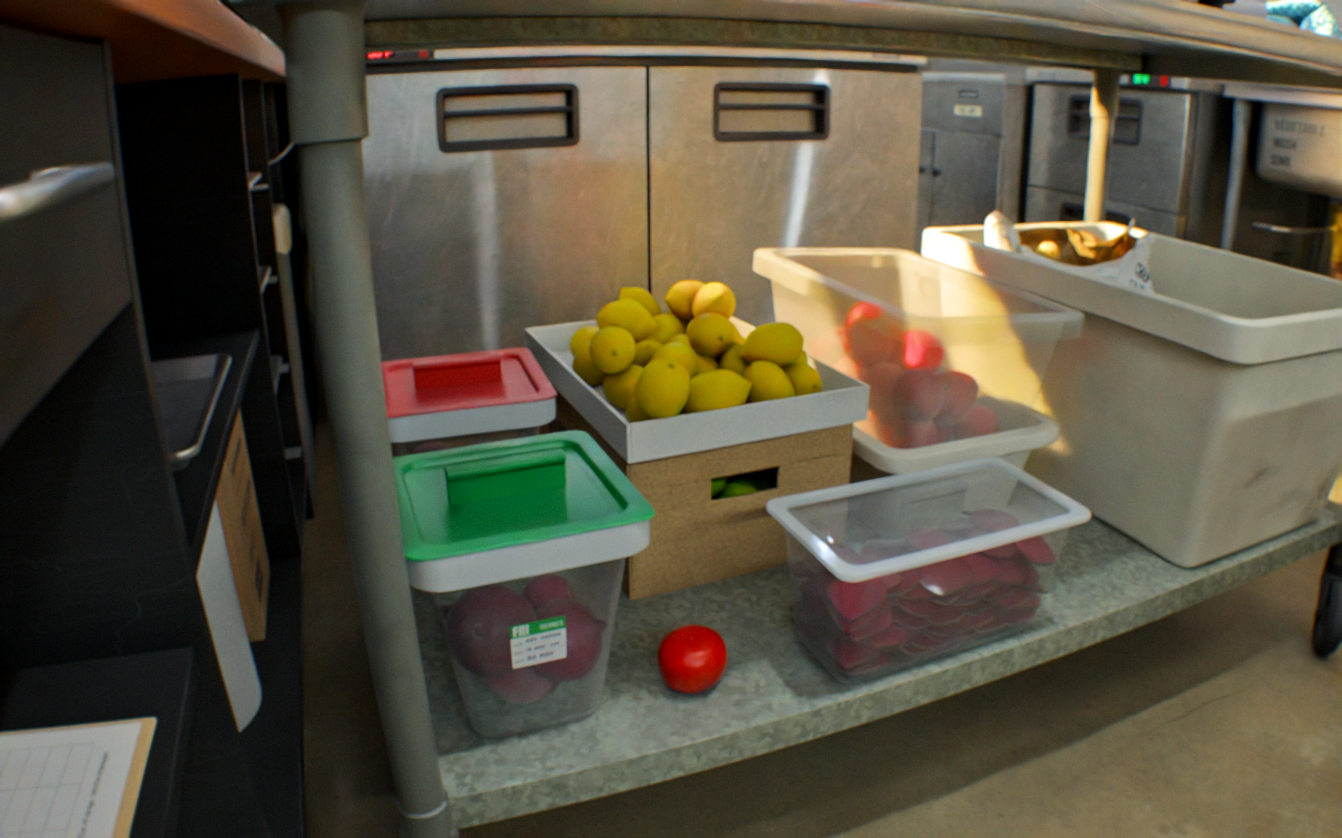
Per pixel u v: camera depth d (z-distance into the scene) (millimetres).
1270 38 756
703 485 1035
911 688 894
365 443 597
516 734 817
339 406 586
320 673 1260
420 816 708
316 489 1833
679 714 848
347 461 599
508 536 712
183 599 556
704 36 1239
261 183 1509
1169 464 1059
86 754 449
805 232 2243
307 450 1748
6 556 502
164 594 550
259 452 1287
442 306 1976
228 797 612
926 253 1447
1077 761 1064
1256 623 1324
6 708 484
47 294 337
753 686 888
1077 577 1067
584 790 782
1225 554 1088
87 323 393
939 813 998
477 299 2000
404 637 655
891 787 1046
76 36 412
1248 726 1089
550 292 2057
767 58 2088
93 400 498
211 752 597
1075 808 985
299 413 1712
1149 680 1211
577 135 1962
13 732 459
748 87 2067
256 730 961
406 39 1099
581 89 1934
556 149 1958
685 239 2135
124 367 500
